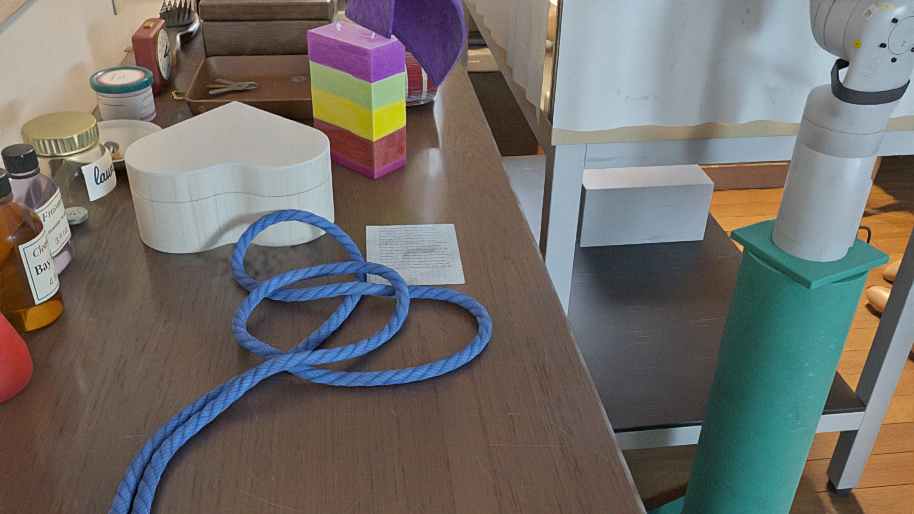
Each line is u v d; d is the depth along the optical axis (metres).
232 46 1.128
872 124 0.953
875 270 2.358
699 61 1.099
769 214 2.620
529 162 2.367
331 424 0.577
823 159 0.986
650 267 1.915
